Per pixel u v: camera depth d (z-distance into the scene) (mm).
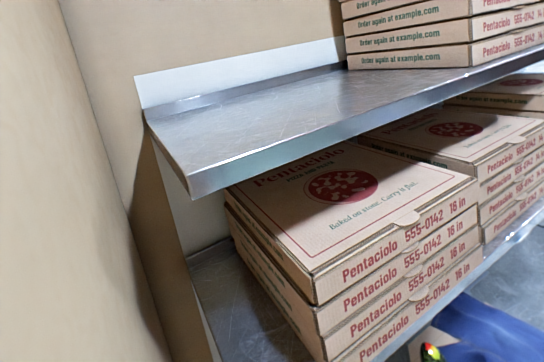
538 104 861
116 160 703
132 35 693
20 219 150
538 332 929
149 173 741
